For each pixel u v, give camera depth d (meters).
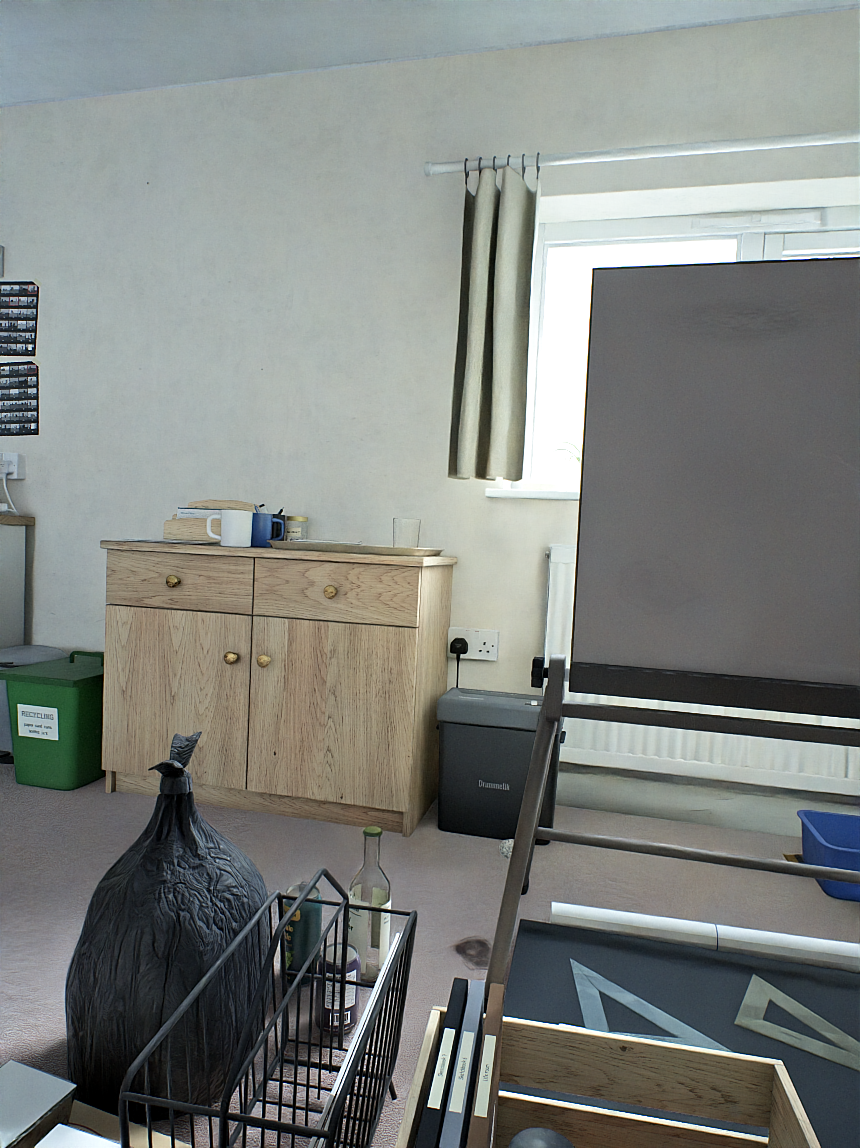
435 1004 1.148
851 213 1.985
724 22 1.891
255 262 2.239
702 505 1.065
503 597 2.102
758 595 1.072
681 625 1.108
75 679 1.941
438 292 2.106
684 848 1.367
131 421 2.370
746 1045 1.050
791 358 0.999
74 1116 0.847
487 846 1.769
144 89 2.301
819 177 1.856
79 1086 0.889
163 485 2.352
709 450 1.048
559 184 2.011
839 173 1.845
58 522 2.455
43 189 2.409
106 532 2.412
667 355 1.036
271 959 0.701
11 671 2.005
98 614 2.434
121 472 2.387
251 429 2.268
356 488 2.194
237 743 1.878
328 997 1.053
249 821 1.851
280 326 2.229
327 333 2.194
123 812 1.870
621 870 1.670
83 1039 0.885
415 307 2.125
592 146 1.985
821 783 1.838
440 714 1.819
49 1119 0.794
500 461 1.875
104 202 2.356
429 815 1.953
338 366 2.190
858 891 1.566
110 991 0.869
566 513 2.048
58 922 1.332
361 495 2.192
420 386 2.132
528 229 1.953
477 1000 0.815
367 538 2.193
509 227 1.848
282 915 0.997
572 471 2.079
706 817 1.981
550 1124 0.854
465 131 2.066
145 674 1.934
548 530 2.062
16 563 2.413
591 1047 0.841
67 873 1.523
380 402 2.164
